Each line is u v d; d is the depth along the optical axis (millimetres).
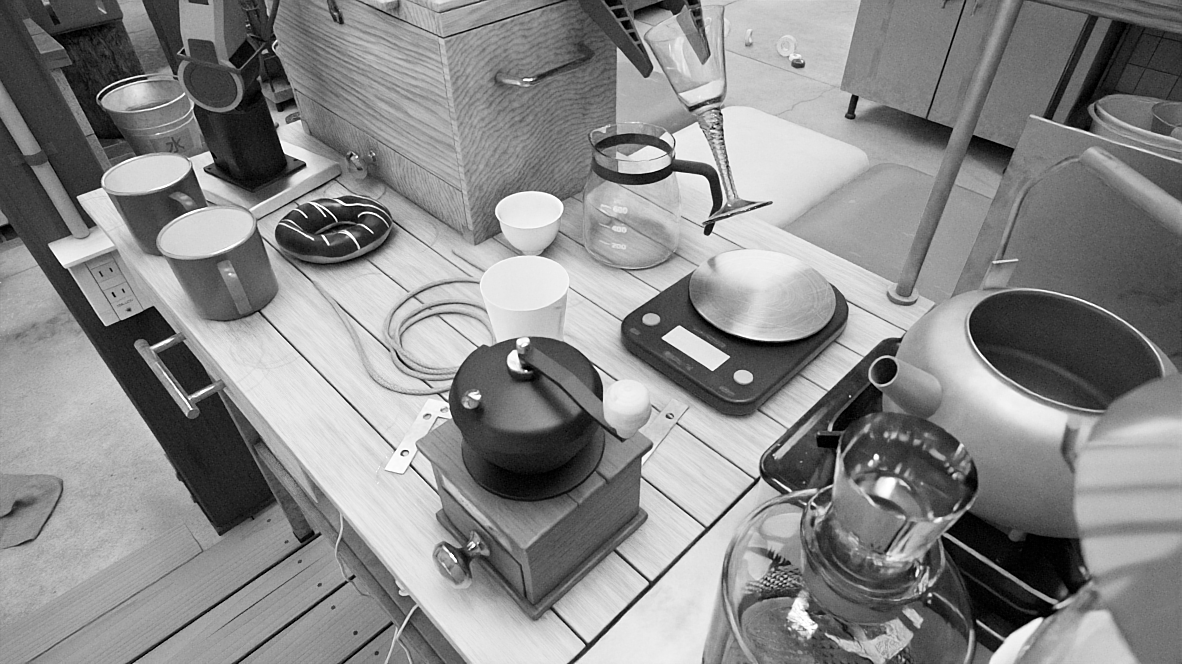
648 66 624
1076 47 2023
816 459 463
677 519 514
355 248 726
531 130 742
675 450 561
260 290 677
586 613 462
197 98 748
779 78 2937
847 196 1191
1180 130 1967
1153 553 117
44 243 912
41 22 2177
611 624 463
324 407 595
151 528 1366
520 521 410
